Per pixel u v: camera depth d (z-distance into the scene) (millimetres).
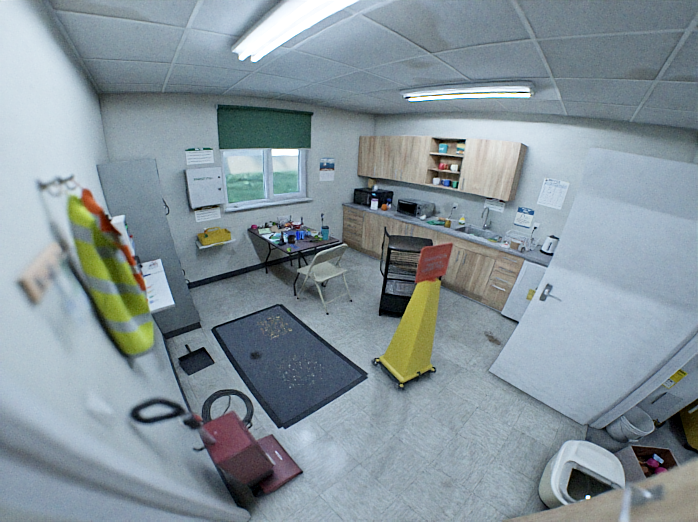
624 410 1101
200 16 738
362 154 3780
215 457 697
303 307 2726
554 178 2282
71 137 758
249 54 1161
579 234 1172
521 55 999
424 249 1302
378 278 3447
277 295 2917
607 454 874
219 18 777
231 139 2491
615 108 1372
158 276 1450
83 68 968
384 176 3627
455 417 1496
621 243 1004
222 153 2572
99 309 637
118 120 1666
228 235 2756
